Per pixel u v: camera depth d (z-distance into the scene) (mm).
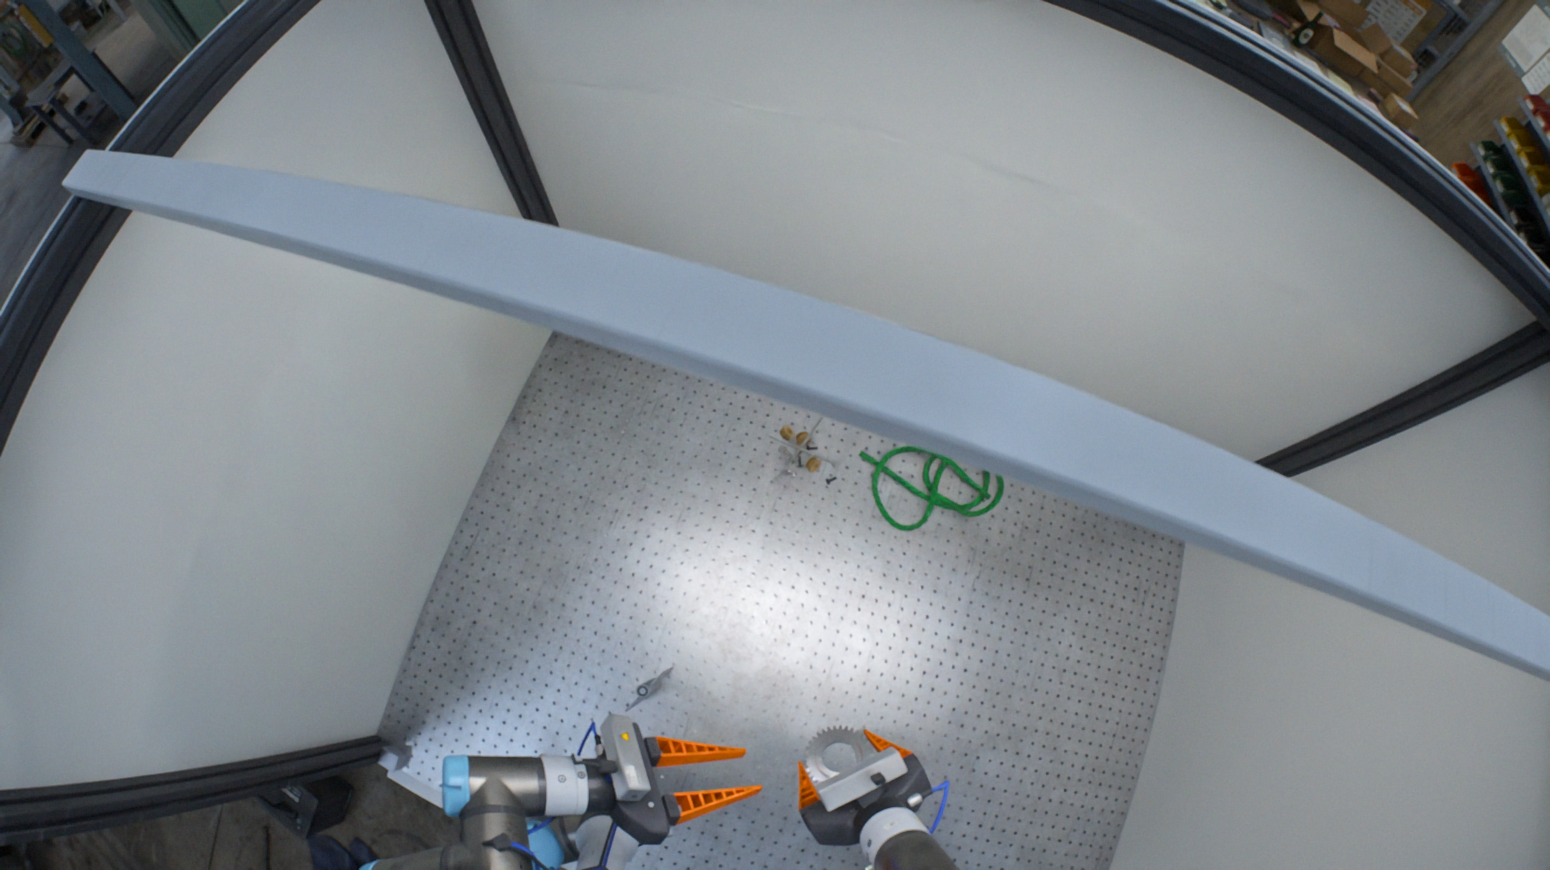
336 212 213
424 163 666
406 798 1519
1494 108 1626
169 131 306
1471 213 280
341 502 727
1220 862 614
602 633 1017
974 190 631
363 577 817
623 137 743
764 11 501
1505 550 346
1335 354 569
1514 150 1421
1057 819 897
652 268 201
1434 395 483
